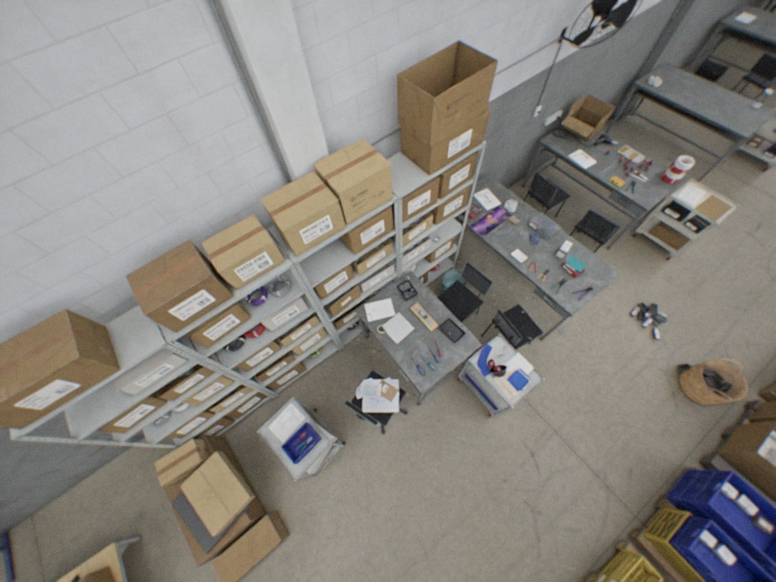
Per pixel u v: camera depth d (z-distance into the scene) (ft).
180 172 6.590
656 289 14.239
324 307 11.475
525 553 10.446
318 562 10.675
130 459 12.456
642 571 9.335
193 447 10.590
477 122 8.407
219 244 7.148
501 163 14.880
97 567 10.036
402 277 12.089
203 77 5.702
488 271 15.165
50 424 9.276
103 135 5.424
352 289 10.833
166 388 9.169
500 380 10.430
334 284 10.012
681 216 13.740
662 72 16.519
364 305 11.668
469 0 7.860
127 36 4.785
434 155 8.281
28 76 4.477
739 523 9.167
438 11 7.564
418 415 12.520
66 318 6.353
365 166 7.533
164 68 5.295
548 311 14.093
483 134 8.967
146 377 7.691
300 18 5.968
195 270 6.674
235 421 12.463
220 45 5.530
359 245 9.164
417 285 11.899
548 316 13.991
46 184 5.422
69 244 6.278
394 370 13.359
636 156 14.000
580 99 14.348
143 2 4.644
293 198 7.402
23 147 4.942
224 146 6.759
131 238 6.930
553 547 10.470
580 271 11.364
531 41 10.262
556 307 11.509
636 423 11.927
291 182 8.447
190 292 6.597
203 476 10.292
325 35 6.435
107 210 6.264
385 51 7.461
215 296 7.116
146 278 6.661
